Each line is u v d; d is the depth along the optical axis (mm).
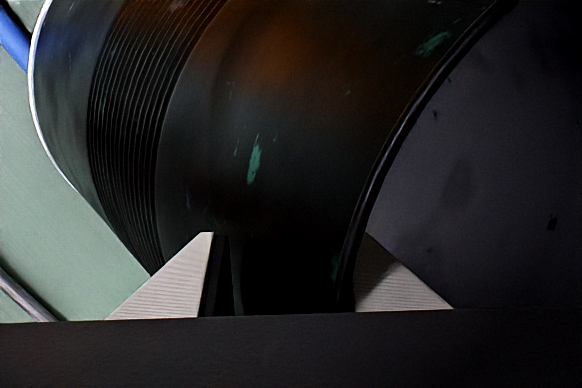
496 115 261
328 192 133
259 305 149
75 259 338
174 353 76
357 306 128
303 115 146
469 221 262
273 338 76
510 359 71
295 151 144
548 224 238
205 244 151
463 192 268
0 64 320
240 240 155
